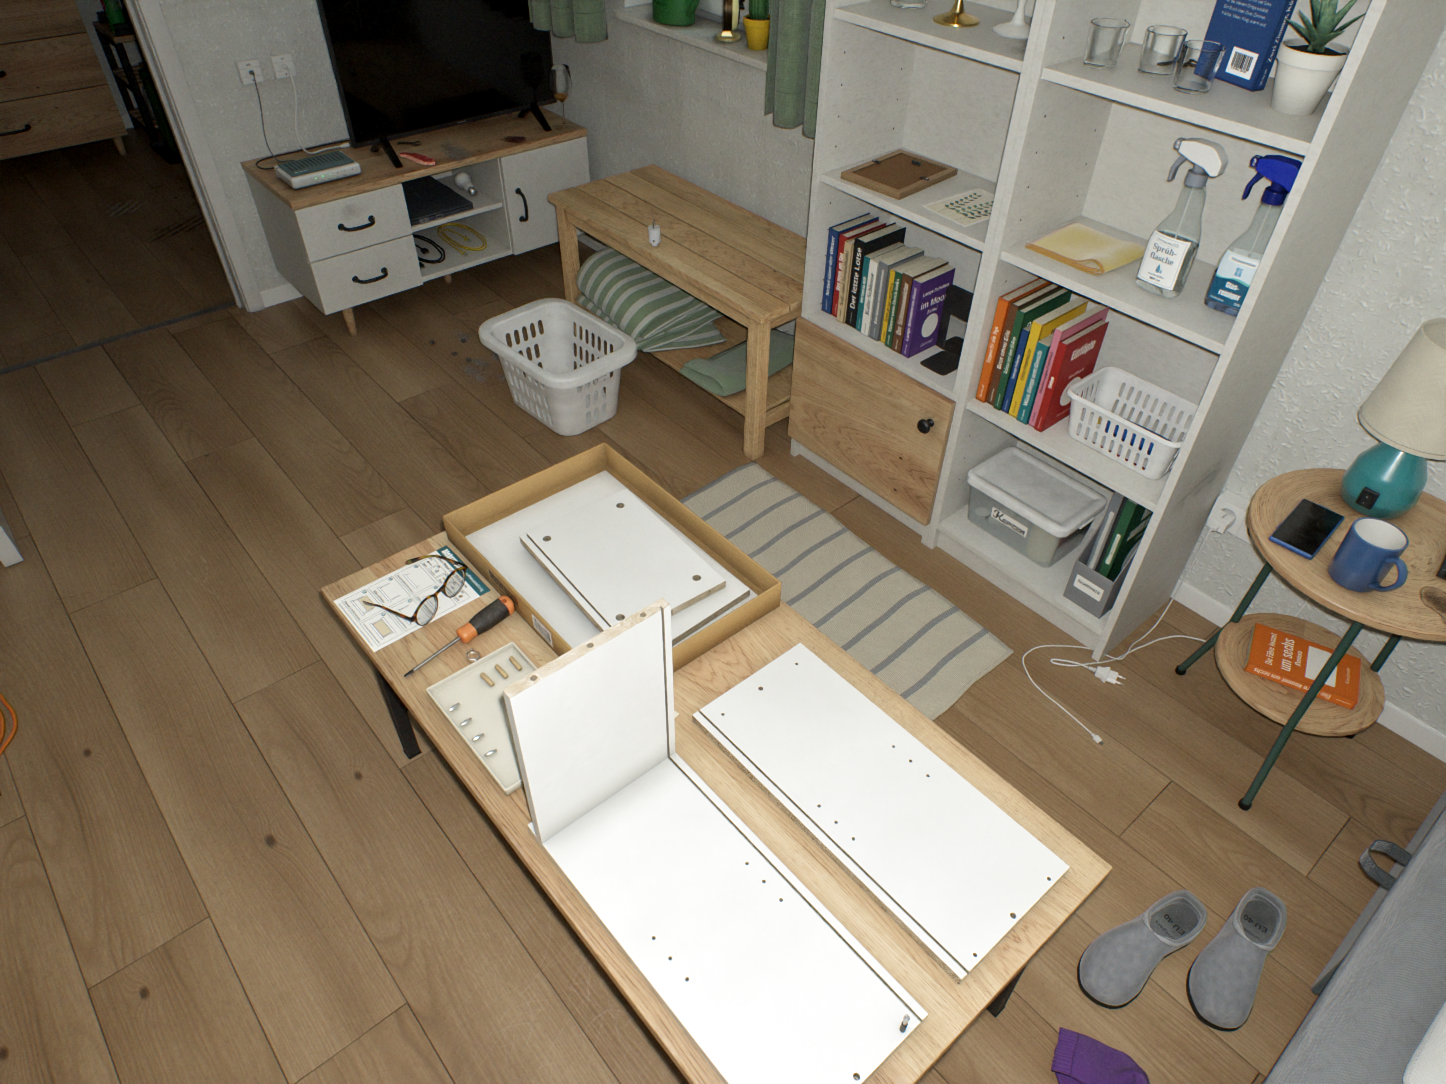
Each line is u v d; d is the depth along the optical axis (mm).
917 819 1248
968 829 1239
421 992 1530
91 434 2638
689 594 1519
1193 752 1912
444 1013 1507
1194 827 1785
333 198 2744
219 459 2565
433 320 3150
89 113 3984
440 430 2686
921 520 2305
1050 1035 1501
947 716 1967
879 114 2124
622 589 1524
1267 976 1578
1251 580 2069
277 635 2096
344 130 3067
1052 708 1988
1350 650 1843
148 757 1853
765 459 2615
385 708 1953
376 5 2679
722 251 2542
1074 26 1599
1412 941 1166
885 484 2350
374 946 1586
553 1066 1452
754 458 2604
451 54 2889
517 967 1563
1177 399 1890
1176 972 1579
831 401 2370
